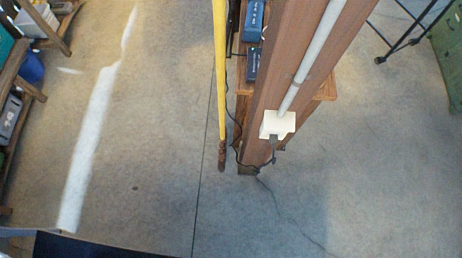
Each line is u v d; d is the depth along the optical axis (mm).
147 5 2005
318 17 302
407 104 1682
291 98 479
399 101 1689
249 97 917
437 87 1746
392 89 1726
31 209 1376
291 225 1377
